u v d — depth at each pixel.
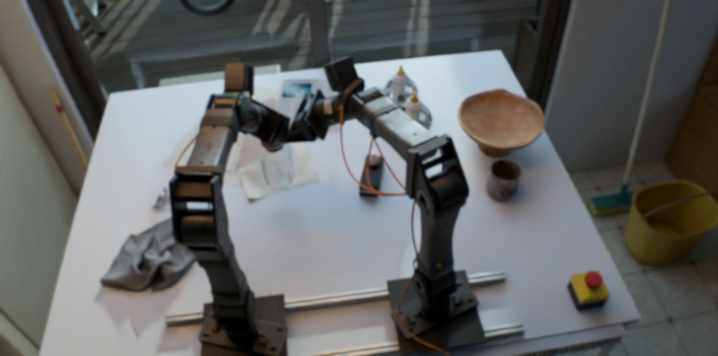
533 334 1.204
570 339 1.193
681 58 2.134
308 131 1.204
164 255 1.364
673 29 2.023
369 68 1.914
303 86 1.856
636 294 2.073
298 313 1.266
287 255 1.381
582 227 1.403
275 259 1.374
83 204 1.525
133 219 1.480
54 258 1.925
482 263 1.341
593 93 2.211
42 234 1.861
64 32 1.793
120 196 1.541
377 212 1.466
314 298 1.269
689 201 2.178
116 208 1.510
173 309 1.283
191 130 1.724
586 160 2.508
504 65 1.900
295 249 1.393
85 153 2.071
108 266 1.374
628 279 2.121
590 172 2.529
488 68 1.891
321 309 1.272
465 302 1.228
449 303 1.171
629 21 1.972
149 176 1.592
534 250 1.361
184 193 0.897
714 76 2.206
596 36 2.004
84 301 1.304
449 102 1.770
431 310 1.175
